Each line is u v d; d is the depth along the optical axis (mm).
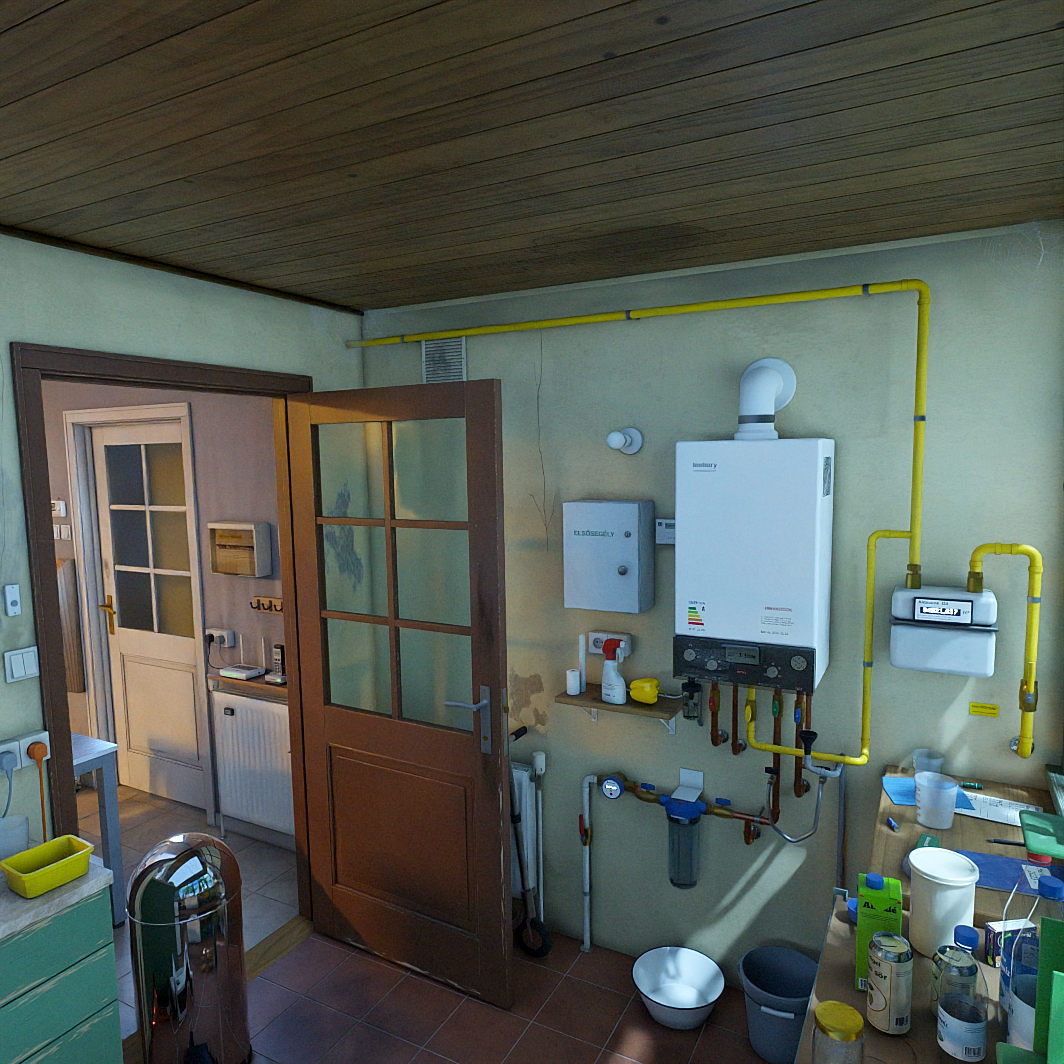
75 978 1654
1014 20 1046
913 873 1456
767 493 2079
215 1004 2146
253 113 1291
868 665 2192
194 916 2089
